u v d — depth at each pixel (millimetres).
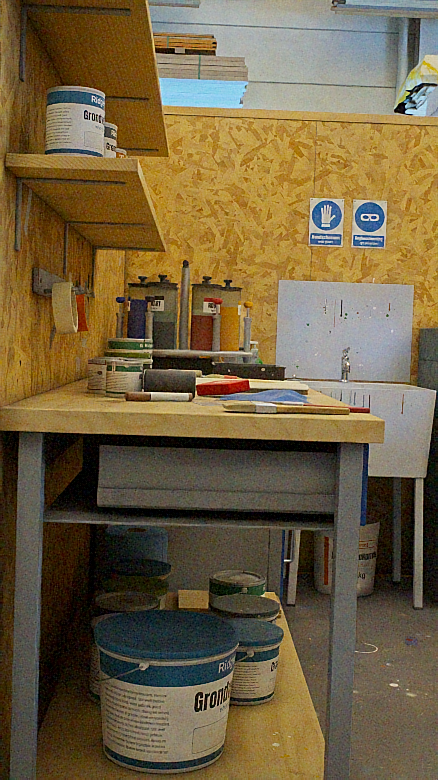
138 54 1981
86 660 2412
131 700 1791
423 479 4140
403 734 2583
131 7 1700
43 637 2238
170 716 1782
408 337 4326
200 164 4272
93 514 1773
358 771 2349
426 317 4328
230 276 4298
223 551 3201
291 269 4303
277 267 4301
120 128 2692
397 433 3751
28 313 1888
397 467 3765
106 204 2030
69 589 2698
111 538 2910
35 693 1687
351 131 4283
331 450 2041
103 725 1864
